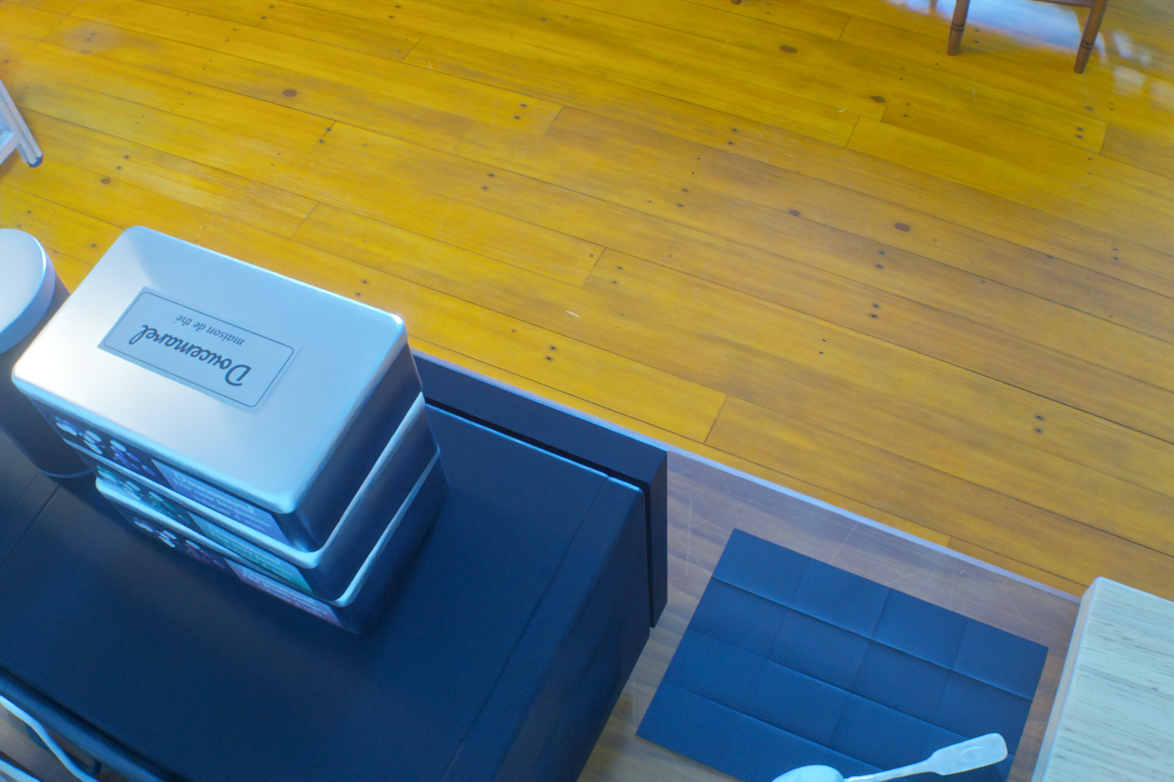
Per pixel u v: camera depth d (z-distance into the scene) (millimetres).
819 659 930
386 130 2701
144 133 2777
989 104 2626
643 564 800
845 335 2277
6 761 1152
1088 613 888
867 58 2738
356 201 2576
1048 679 903
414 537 694
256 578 673
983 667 913
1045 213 2425
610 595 736
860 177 2514
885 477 2093
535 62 2801
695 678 929
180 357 569
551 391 2250
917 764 869
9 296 636
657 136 2624
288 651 676
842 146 2571
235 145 2718
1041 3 2838
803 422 2171
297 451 533
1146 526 1991
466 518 719
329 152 2674
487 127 2680
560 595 685
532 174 2582
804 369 2238
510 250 2459
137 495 651
